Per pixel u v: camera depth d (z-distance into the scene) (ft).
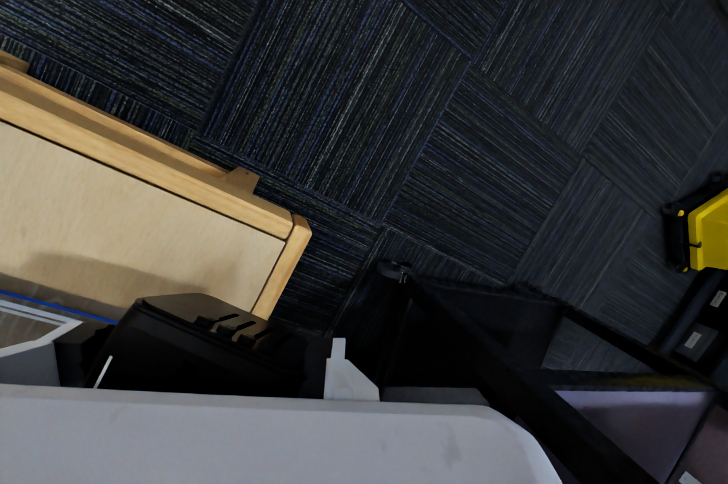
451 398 3.934
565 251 4.672
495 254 4.310
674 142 4.709
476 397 4.062
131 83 2.672
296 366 0.376
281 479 0.204
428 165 3.669
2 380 0.319
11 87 0.490
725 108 4.828
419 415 0.271
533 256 4.518
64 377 0.364
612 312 5.385
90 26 2.493
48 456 0.199
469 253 4.181
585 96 4.028
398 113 3.403
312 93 3.105
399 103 3.377
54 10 2.404
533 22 3.556
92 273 0.536
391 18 3.122
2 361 0.316
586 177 4.400
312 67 3.042
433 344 3.610
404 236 3.843
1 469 0.188
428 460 0.230
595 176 4.443
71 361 0.360
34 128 0.462
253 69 2.905
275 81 2.984
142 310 0.355
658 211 5.023
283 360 0.372
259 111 3.015
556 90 3.883
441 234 3.976
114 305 0.560
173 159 0.604
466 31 3.369
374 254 3.785
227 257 0.594
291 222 0.619
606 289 5.175
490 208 4.081
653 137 4.558
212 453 0.216
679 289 5.771
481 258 4.260
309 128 3.187
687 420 2.646
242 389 0.349
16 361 0.326
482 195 3.992
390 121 3.402
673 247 5.131
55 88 2.331
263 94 2.985
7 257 0.494
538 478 0.225
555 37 3.684
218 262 0.592
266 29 2.847
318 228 3.499
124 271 0.550
